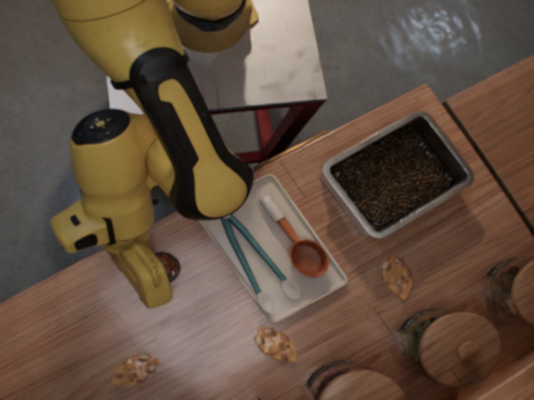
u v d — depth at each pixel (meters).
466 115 1.420
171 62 0.707
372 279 1.215
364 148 1.233
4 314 1.145
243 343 1.180
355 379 1.013
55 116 2.093
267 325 1.188
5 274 2.020
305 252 1.202
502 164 1.415
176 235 1.191
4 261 2.024
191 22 1.181
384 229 1.174
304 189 1.223
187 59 0.730
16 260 2.028
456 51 2.252
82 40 0.704
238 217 1.201
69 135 2.090
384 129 1.173
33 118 2.085
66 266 2.042
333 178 1.153
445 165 1.238
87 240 0.888
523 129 1.430
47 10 2.131
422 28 2.250
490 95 1.431
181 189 0.801
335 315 1.201
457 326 1.038
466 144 1.264
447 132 1.263
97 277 1.169
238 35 1.290
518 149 1.423
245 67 1.302
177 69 0.711
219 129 2.138
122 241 0.951
